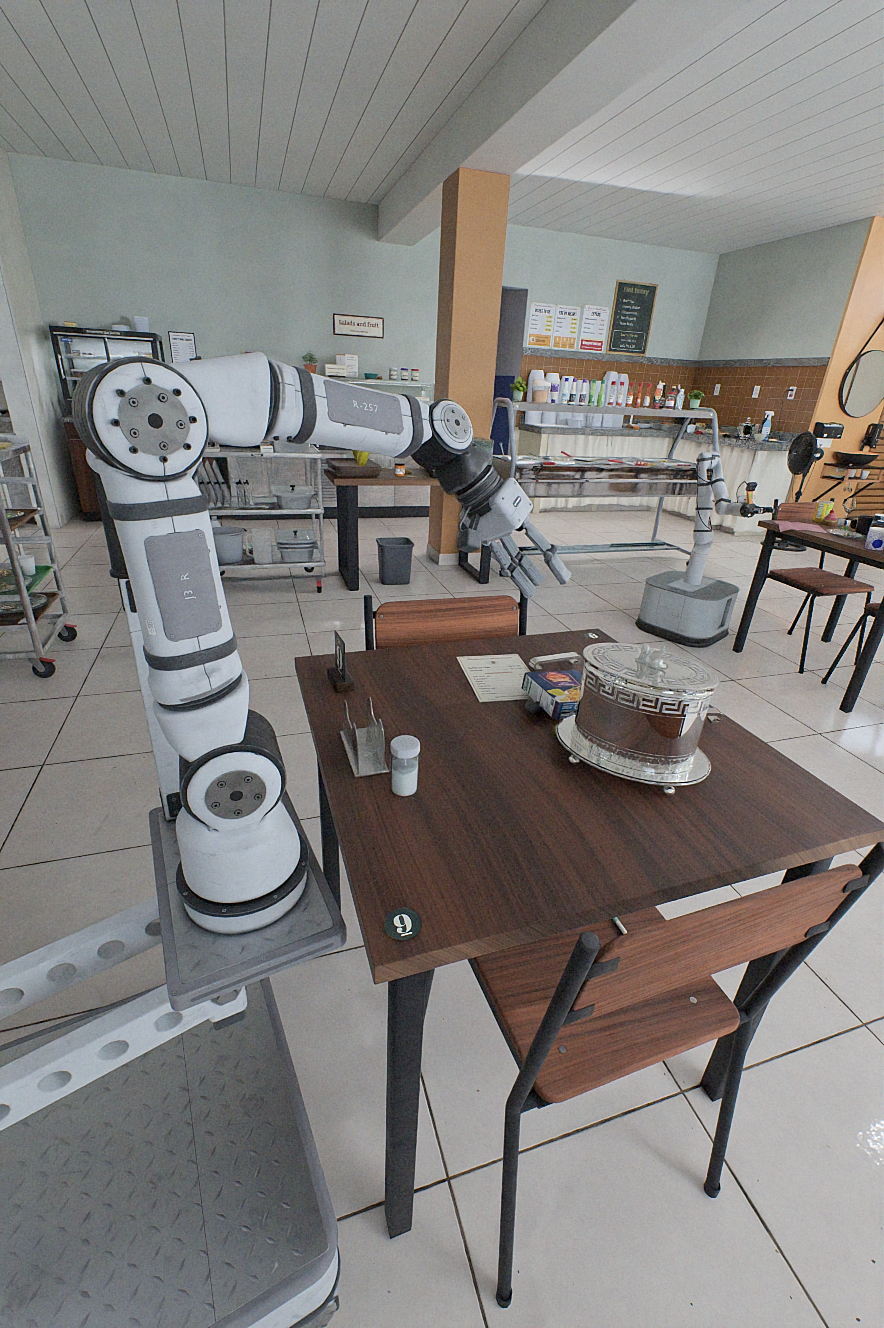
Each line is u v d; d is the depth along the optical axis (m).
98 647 2.992
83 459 5.103
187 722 0.615
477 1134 1.128
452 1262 0.962
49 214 4.873
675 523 6.639
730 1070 0.973
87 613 3.393
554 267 6.243
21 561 2.731
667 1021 0.888
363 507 6.037
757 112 3.360
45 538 2.826
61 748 2.192
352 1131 1.123
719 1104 1.197
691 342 7.068
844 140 3.657
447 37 2.797
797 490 6.085
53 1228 0.798
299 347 5.831
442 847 0.791
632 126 3.622
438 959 0.654
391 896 0.711
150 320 5.378
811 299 5.703
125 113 3.827
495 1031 1.310
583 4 2.265
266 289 5.546
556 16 2.446
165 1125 0.912
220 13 2.705
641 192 4.796
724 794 0.927
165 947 0.698
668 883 0.752
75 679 2.677
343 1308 0.908
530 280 6.225
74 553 4.453
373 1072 1.220
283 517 5.837
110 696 2.554
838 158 3.929
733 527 6.181
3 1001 0.764
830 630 3.509
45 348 5.159
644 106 3.363
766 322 6.207
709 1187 1.052
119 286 5.208
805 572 3.282
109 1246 0.784
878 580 4.876
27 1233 0.792
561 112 2.814
